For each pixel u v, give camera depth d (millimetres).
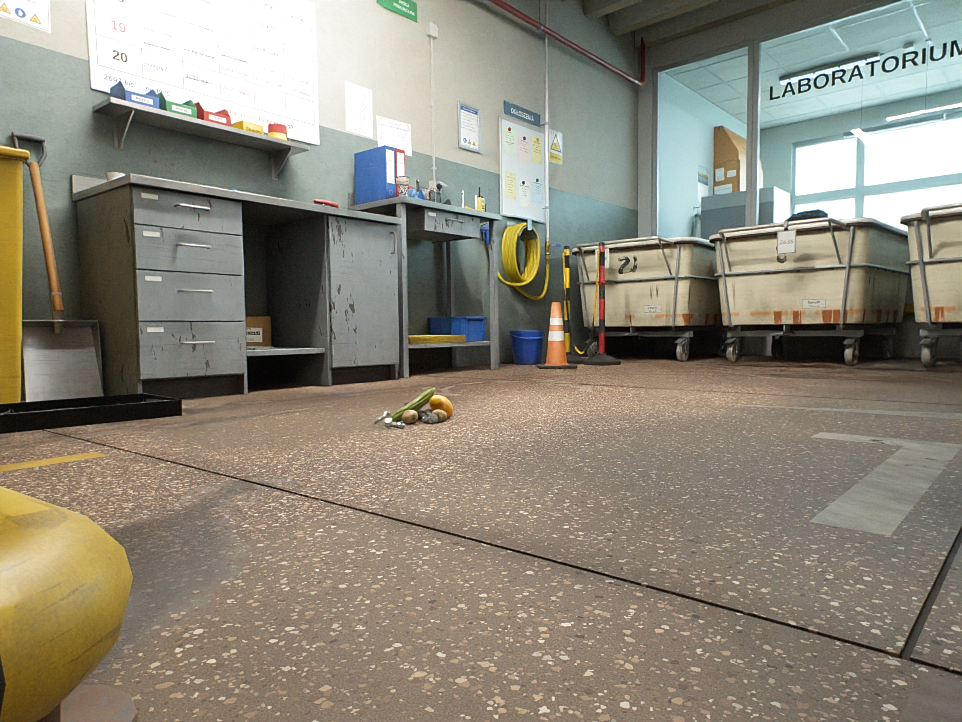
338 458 1488
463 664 574
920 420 1975
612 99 6548
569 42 5717
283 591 739
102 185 2766
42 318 2906
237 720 501
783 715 499
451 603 699
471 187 4993
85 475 1360
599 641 613
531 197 5550
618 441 1660
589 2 6060
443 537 917
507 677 552
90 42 3027
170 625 662
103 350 2872
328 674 562
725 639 616
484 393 2907
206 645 619
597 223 6387
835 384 3148
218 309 2897
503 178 5262
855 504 1070
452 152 4828
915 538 903
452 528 958
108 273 2802
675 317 5189
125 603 406
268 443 1699
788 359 5381
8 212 2298
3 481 1322
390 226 3635
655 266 5240
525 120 5480
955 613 674
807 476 1265
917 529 942
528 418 2095
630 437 1718
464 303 4958
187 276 2793
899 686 540
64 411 2049
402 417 1999
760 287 4778
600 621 653
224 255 2914
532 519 997
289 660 587
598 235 6406
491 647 603
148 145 3223
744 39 6245
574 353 6125
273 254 3636
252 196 2983
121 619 405
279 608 695
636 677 551
